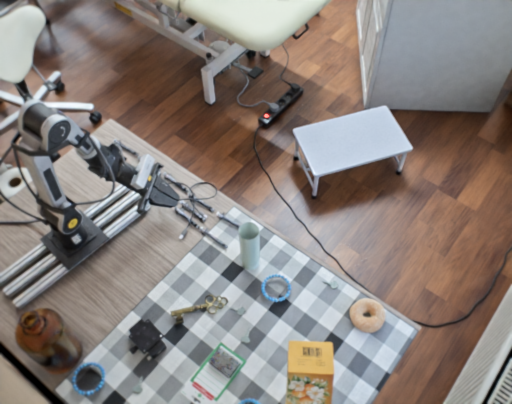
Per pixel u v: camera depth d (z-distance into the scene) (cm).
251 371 128.9
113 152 137.9
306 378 107.5
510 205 247.0
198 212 153.8
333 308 138.0
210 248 147.3
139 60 297.9
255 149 262.7
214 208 154.7
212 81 268.1
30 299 137.8
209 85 267.8
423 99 272.7
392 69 257.1
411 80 262.5
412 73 258.8
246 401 123.6
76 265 144.1
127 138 168.8
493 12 229.5
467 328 214.1
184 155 261.1
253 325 135.2
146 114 275.7
